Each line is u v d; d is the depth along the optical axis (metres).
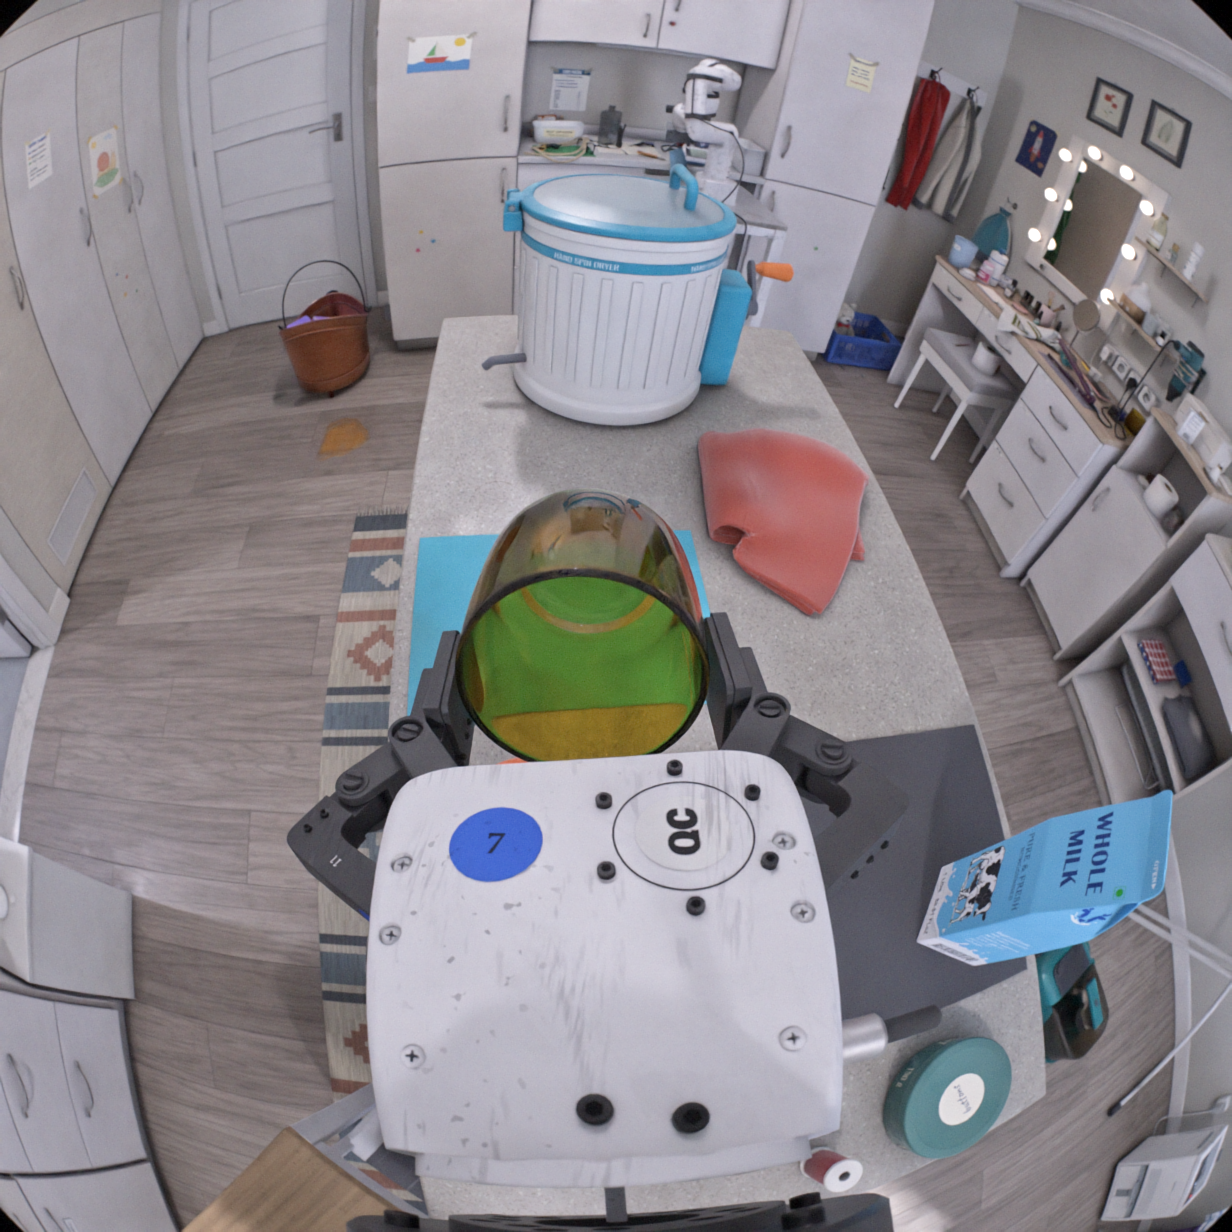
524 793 0.134
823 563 0.659
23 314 0.944
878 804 0.143
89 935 0.822
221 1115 0.802
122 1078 0.676
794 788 0.137
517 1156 0.066
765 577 0.633
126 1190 0.387
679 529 0.675
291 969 1.080
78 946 0.763
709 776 0.137
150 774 1.259
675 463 0.734
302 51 1.276
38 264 0.920
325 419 2.049
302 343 1.827
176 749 1.314
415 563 0.612
